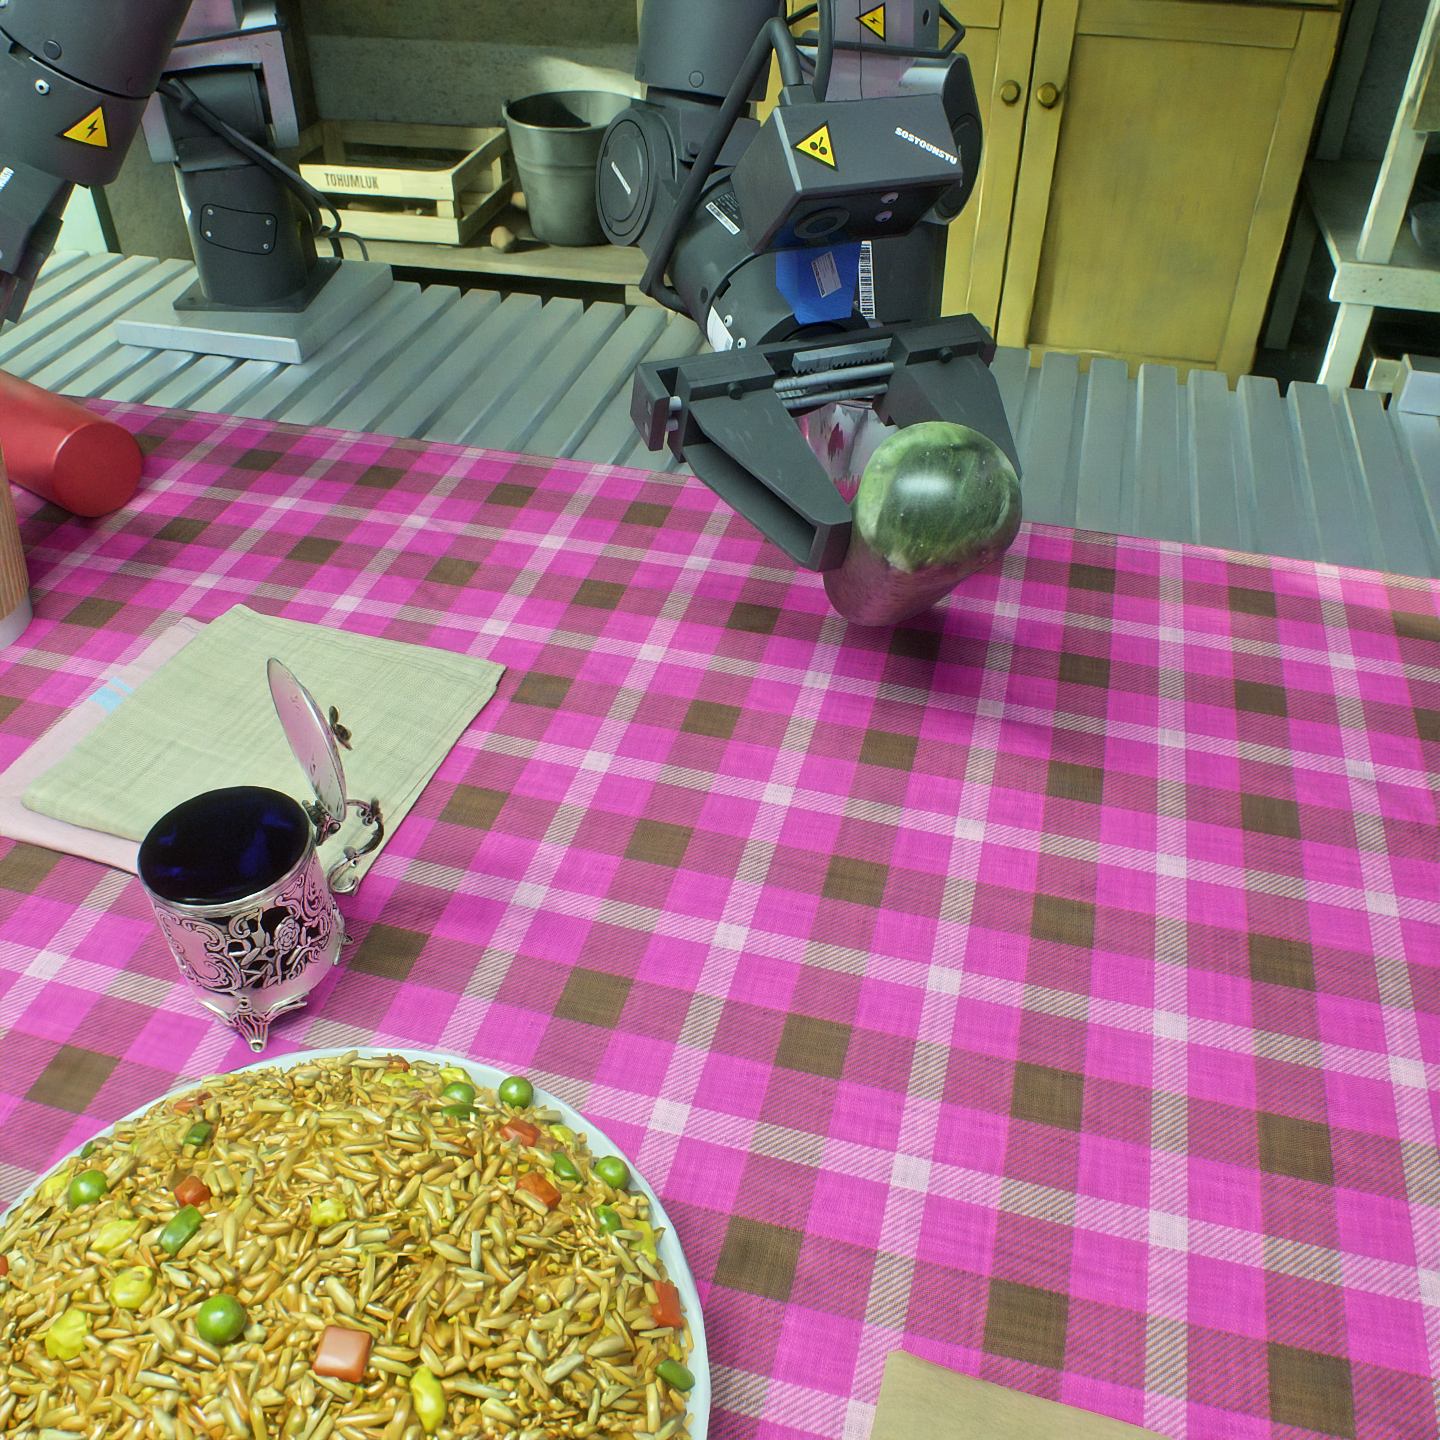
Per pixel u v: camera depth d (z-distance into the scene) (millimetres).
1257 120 1969
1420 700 574
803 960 461
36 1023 438
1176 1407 343
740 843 505
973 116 699
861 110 440
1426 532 699
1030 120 2036
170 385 814
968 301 2240
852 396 522
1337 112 2301
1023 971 457
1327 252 2486
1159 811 519
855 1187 394
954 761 542
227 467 731
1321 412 789
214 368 832
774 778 534
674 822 514
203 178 806
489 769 538
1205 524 688
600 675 586
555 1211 337
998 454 427
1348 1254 376
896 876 492
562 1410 295
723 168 562
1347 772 537
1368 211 2138
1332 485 721
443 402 800
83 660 594
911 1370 337
